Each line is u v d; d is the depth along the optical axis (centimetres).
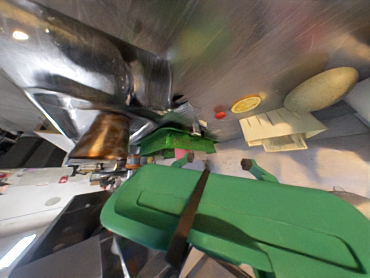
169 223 6.2
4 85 78.1
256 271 5.9
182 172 10.4
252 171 12.1
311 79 12.1
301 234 5.7
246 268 33.9
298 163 31.4
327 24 8.1
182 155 32.4
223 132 35.6
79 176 373.2
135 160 107.9
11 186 277.2
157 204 7.7
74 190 352.0
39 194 302.1
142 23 7.5
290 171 32.2
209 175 9.9
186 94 15.3
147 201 8.0
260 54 10.1
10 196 271.0
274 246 5.3
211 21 7.6
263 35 8.6
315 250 5.1
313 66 11.8
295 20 7.8
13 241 231.1
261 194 7.8
